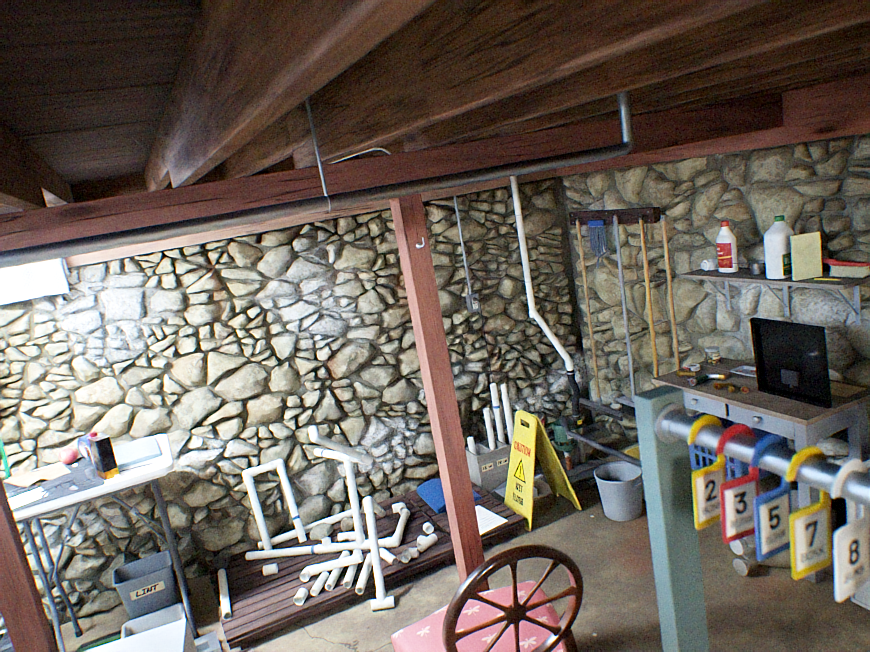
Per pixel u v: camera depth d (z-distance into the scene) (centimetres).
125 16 98.6
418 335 254.1
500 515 386.4
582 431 452.4
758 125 300.3
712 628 282.9
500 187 460.2
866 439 300.3
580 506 393.2
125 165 306.1
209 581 389.1
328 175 225.6
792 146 313.6
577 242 469.1
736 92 260.0
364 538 374.6
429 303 249.3
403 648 230.2
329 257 416.7
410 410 443.6
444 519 393.1
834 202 297.1
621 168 420.4
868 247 288.6
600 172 434.5
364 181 230.8
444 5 117.0
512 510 389.7
